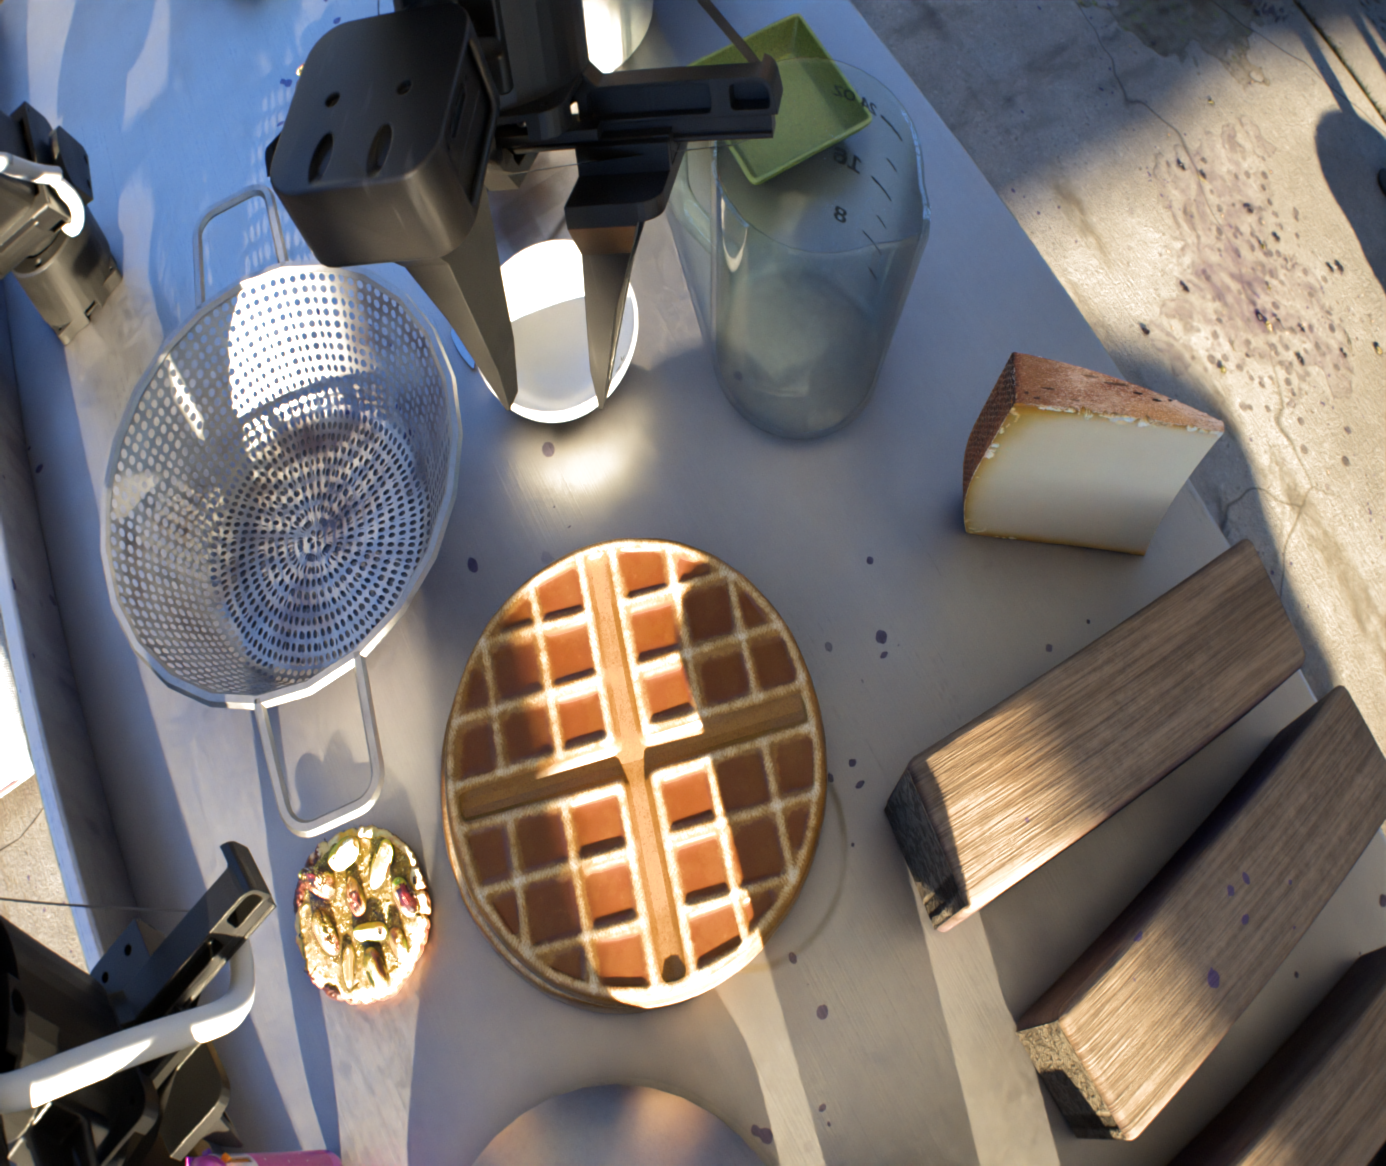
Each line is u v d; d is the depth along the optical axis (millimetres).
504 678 487
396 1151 458
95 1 701
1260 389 1549
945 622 530
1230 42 1785
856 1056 469
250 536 551
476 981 482
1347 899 480
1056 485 493
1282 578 1452
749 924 452
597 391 367
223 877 295
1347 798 427
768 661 487
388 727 519
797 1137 459
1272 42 1793
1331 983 468
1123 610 530
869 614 533
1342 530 1474
